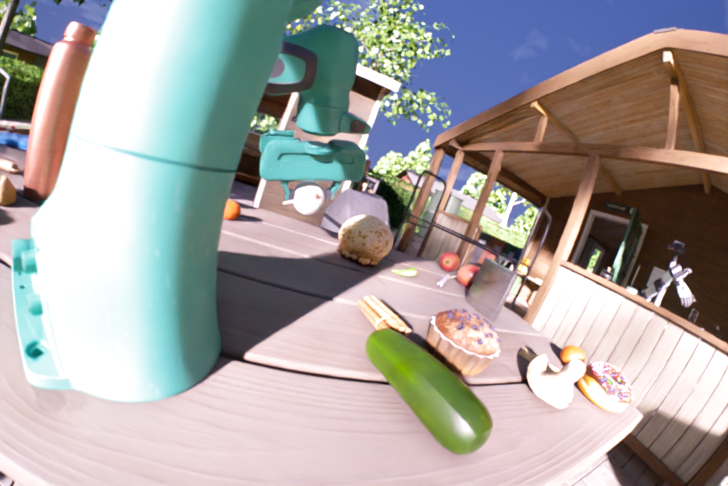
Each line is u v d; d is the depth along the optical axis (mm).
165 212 109
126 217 96
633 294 1197
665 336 911
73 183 84
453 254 803
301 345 239
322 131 418
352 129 444
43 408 65
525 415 220
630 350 1113
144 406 110
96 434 76
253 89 126
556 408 240
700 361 633
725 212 1347
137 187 95
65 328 84
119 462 72
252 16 96
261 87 135
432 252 3851
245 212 629
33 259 83
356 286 438
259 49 112
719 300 1290
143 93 83
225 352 194
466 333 274
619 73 1379
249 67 113
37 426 54
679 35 699
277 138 435
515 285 4461
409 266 707
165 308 122
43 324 100
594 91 1736
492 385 268
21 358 75
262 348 213
